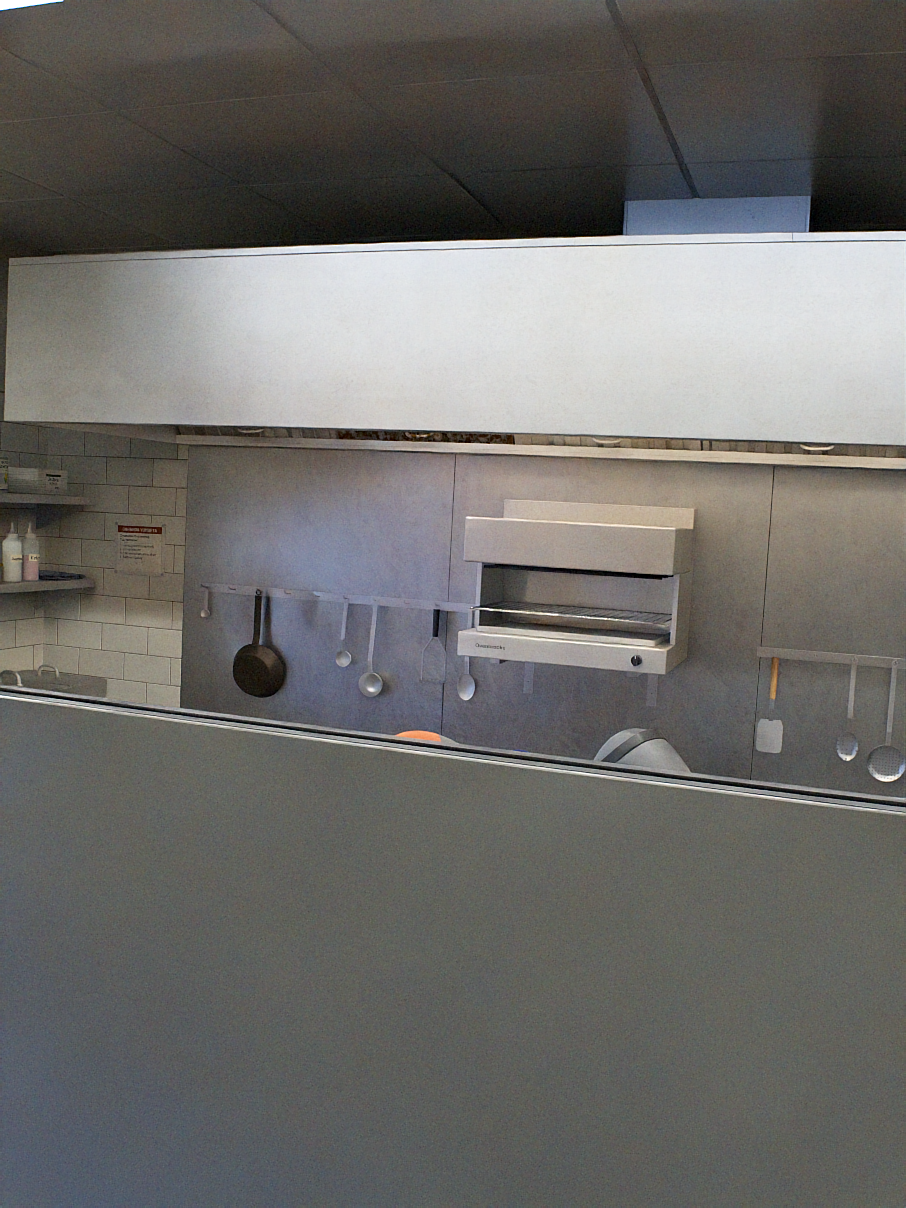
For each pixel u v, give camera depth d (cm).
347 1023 78.2
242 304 282.2
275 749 78.8
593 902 71.5
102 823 84.4
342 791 77.2
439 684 372.4
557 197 307.8
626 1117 71.6
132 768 83.1
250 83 234.1
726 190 291.9
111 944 84.8
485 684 367.2
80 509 408.3
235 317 283.0
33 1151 88.9
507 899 73.5
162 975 83.4
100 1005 85.6
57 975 86.8
